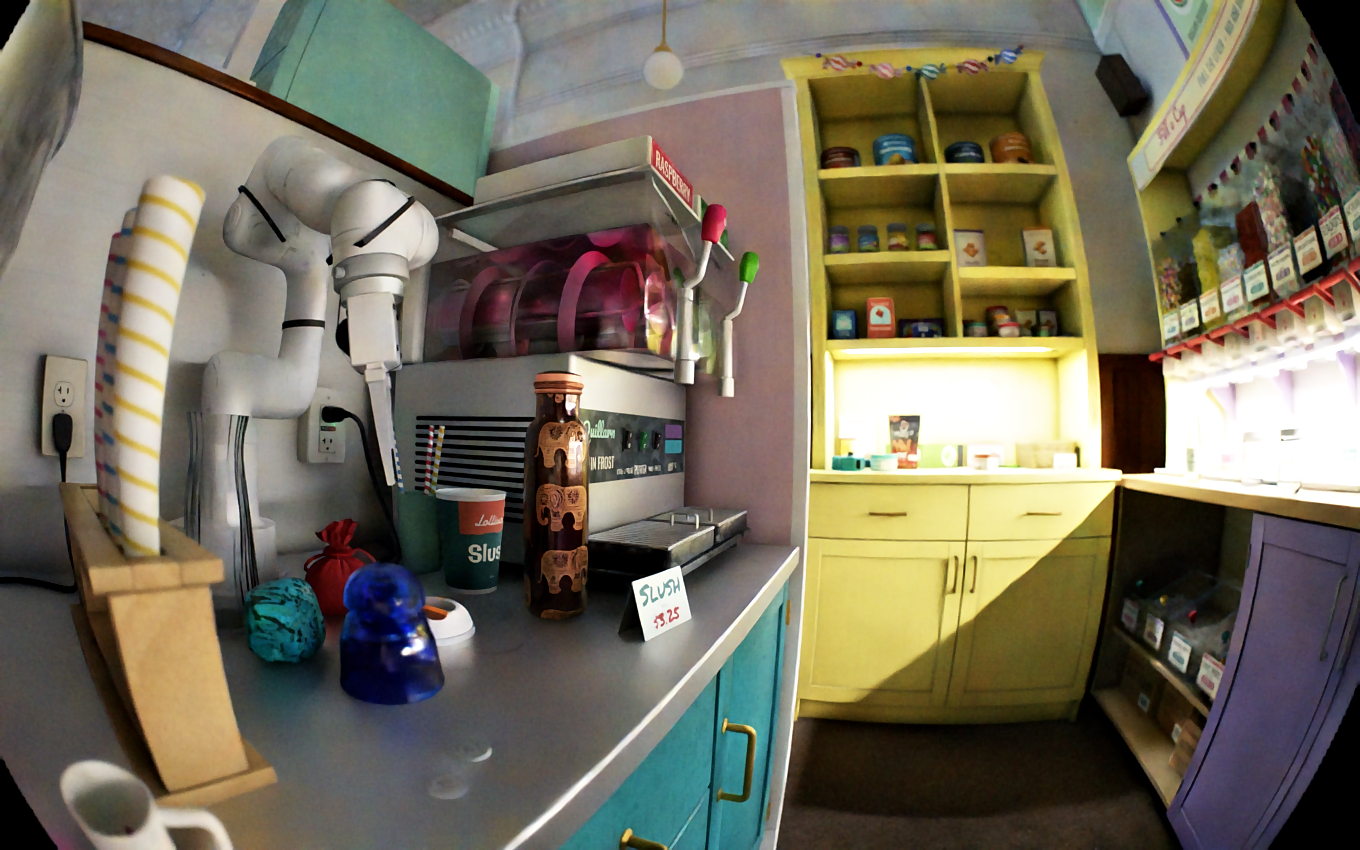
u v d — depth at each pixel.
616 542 0.667
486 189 0.800
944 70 1.652
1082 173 1.812
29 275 0.277
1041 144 1.661
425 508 0.691
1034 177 1.657
